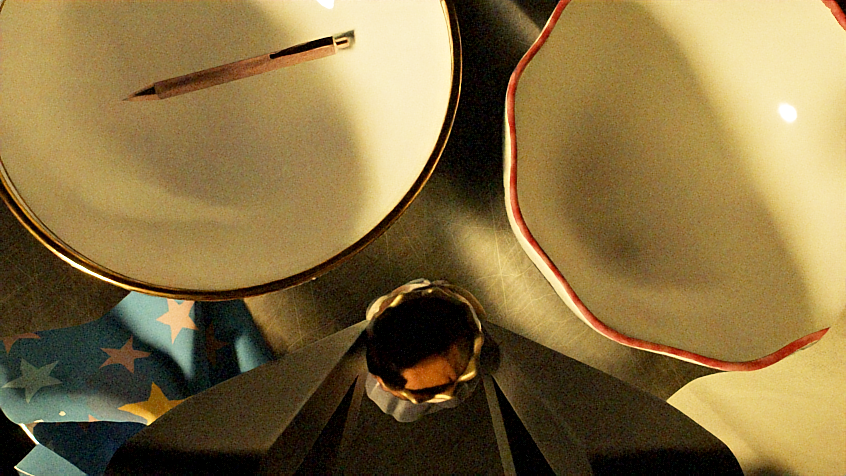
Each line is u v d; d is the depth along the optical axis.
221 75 0.326
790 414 0.319
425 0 0.296
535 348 0.116
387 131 0.330
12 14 0.280
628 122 0.365
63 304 0.348
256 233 0.322
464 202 0.365
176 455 0.070
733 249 0.352
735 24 0.335
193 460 0.069
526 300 0.356
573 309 0.275
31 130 0.285
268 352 0.340
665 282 0.347
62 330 0.327
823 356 0.271
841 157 0.325
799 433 0.323
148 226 0.305
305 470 0.109
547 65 0.328
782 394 0.308
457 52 0.269
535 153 0.348
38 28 0.292
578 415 0.082
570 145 0.361
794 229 0.339
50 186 0.280
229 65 0.327
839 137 0.326
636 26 0.343
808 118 0.338
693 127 0.366
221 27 0.350
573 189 0.357
